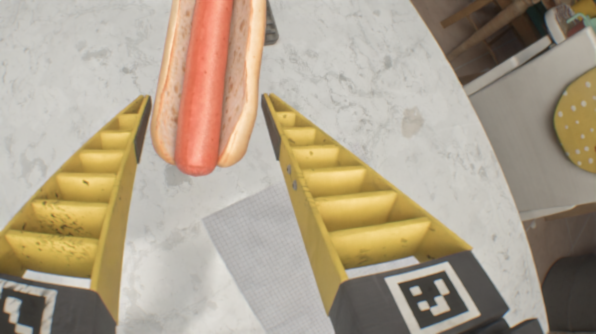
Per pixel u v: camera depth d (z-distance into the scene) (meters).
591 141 0.458
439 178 0.457
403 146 0.455
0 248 0.061
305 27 0.470
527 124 0.638
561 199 0.587
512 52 1.809
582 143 0.481
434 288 0.067
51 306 0.050
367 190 0.114
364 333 0.058
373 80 0.474
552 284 1.281
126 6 0.408
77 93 0.359
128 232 0.332
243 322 0.334
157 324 0.307
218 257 0.351
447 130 0.486
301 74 0.445
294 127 0.135
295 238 0.380
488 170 0.489
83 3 0.392
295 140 0.136
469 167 0.479
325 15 0.486
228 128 0.152
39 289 0.053
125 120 0.132
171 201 0.356
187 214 0.357
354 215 0.102
